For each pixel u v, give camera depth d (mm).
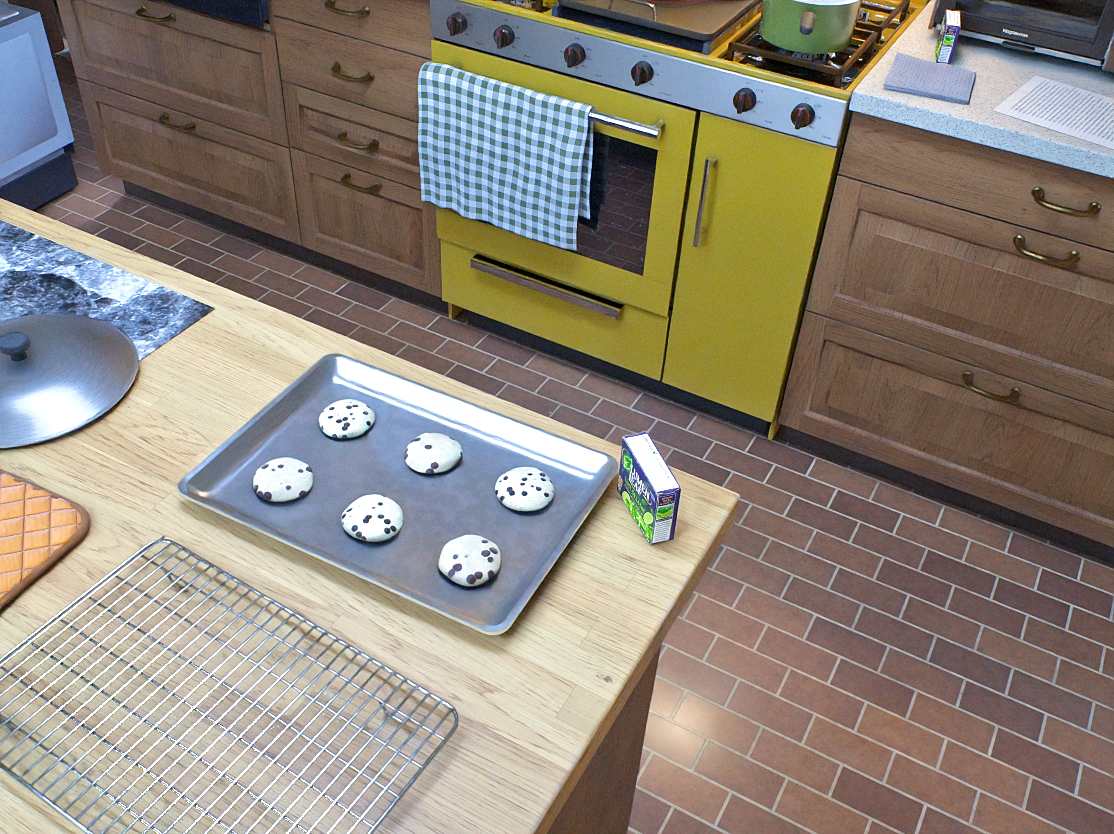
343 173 2691
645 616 986
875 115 1910
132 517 1048
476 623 943
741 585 2218
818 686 2037
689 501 1102
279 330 1288
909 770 1910
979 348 2104
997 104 1888
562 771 862
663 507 1019
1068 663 2107
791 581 2233
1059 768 1928
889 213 2037
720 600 2185
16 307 1295
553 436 1135
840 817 1835
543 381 2695
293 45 2533
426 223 2647
